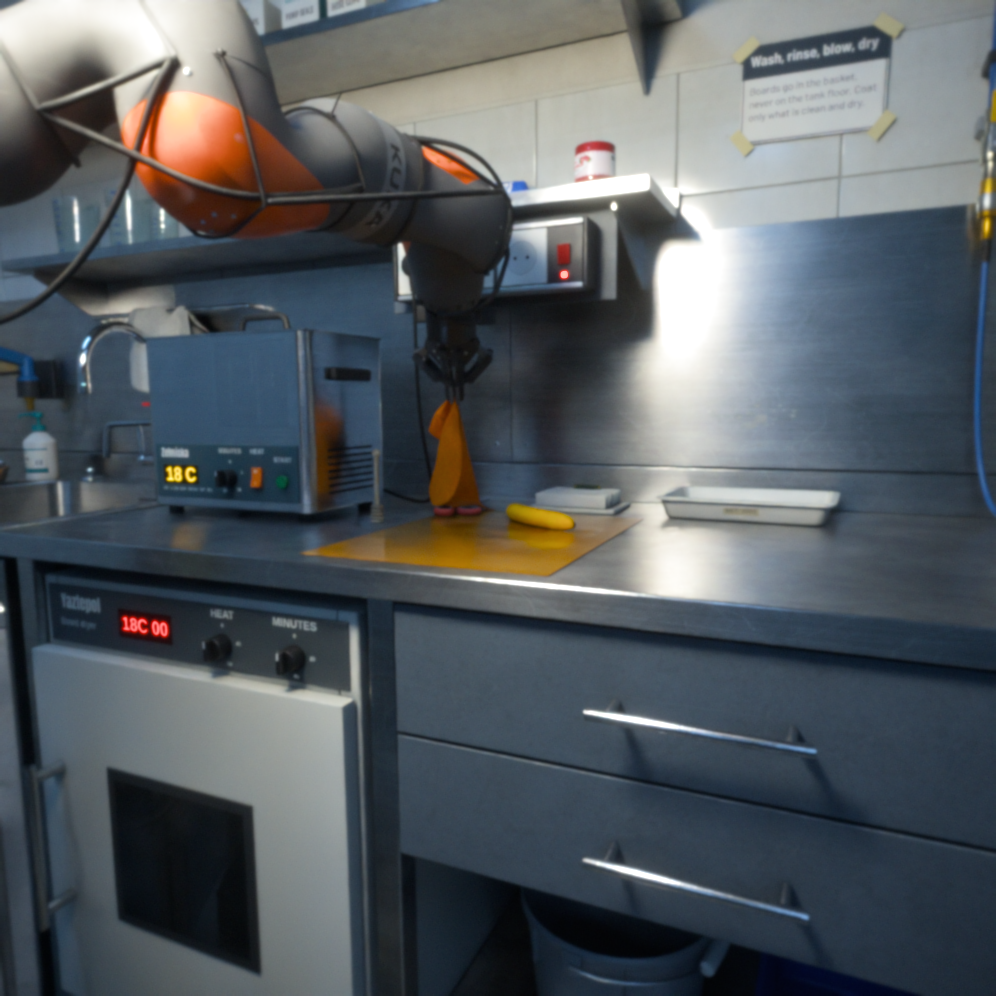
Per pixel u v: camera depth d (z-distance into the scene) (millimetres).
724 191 1248
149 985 1070
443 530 1054
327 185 728
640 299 1315
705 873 719
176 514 1246
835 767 658
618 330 1337
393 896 891
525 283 1169
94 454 1909
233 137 625
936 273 1130
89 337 1569
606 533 1018
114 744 1040
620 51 1288
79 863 1103
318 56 1356
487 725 799
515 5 1189
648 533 1023
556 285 1150
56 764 1080
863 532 1016
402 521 1149
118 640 1051
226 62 616
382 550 913
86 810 1082
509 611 758
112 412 1884
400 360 1527
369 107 1498
